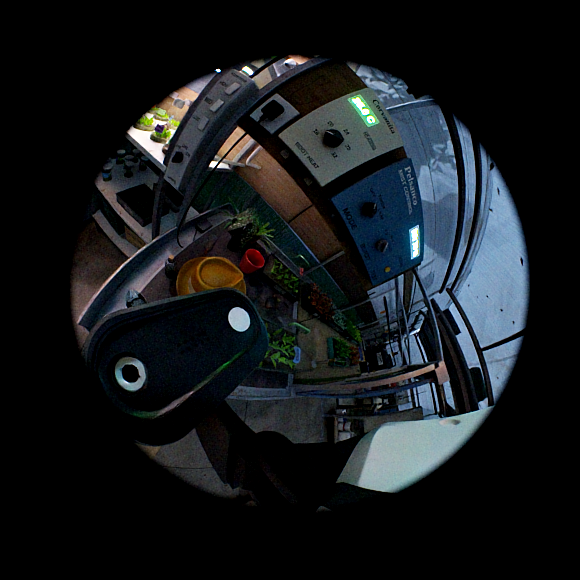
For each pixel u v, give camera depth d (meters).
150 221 0.281
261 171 0.465
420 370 0.197
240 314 0.058
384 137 0.094
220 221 0.537
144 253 0.174
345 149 0.135
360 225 0.255
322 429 1.104
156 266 0.223
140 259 0.166
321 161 0.161
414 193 0.162
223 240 0.508
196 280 0.270
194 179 0.179
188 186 0.188
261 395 0.331
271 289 0.667
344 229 0.314
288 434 0.762
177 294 0.263
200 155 0.140
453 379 0.650
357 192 0.198
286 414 0.940
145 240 0.266
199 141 0.099
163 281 0.232
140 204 0.204
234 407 0.642
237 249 0.569
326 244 0.809
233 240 0.486
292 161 0.175
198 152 0.126
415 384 0.190
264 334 0.062
